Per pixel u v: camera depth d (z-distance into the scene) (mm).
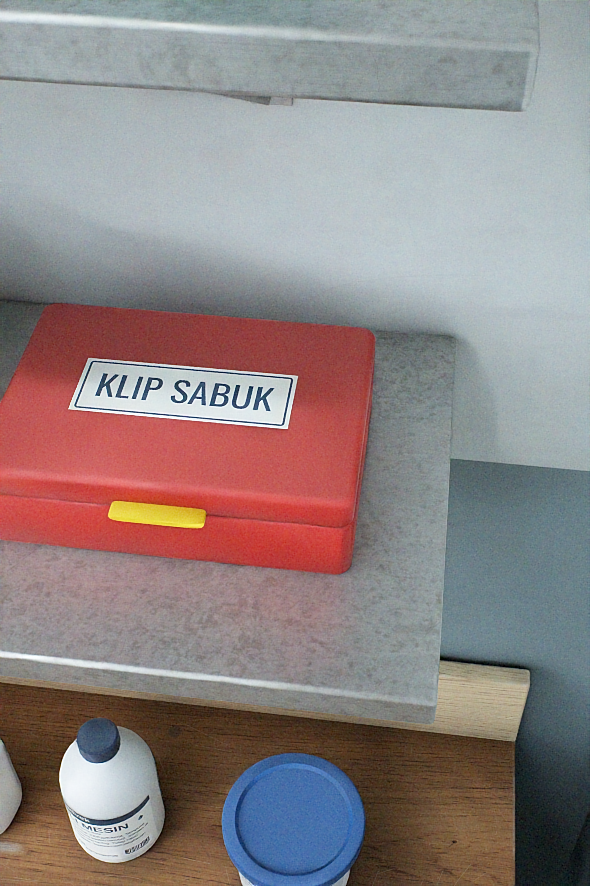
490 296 711
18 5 316
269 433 589
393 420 680
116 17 312
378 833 984
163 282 738
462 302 717
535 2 317
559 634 959
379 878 956
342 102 627
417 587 592
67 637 571
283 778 926
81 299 758
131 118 652
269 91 320
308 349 635
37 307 757
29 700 1079
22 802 1006
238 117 643
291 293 730
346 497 558
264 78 317
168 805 1003
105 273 739
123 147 667
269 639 570
